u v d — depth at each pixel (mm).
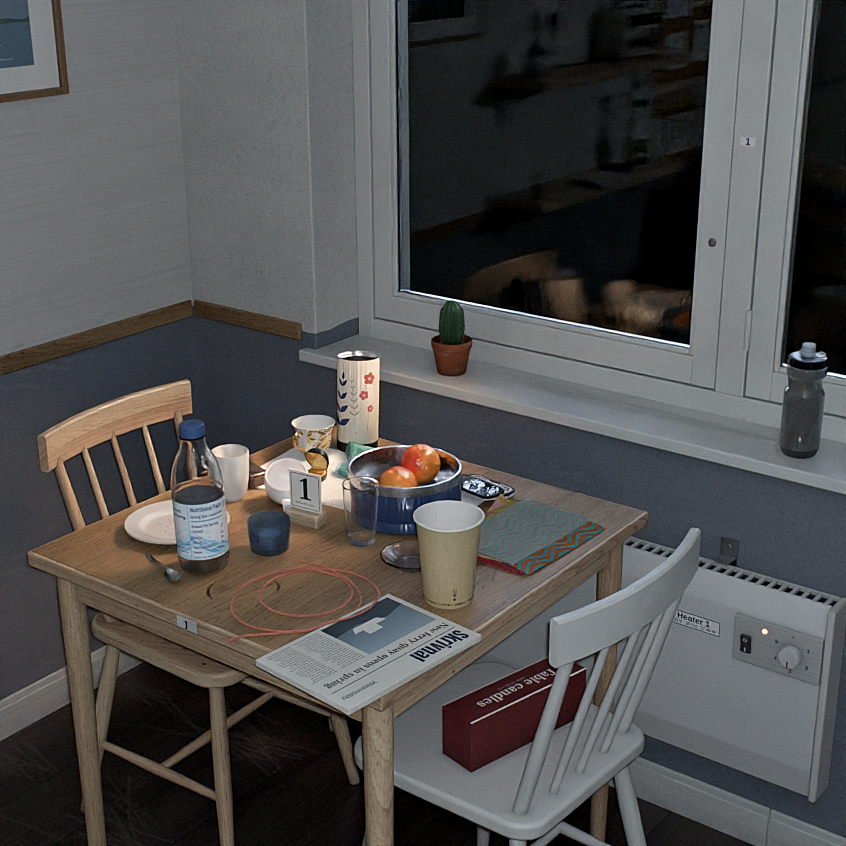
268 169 3135
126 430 2884
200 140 3240
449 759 2337
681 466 2697
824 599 2541
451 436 3031
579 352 2954
